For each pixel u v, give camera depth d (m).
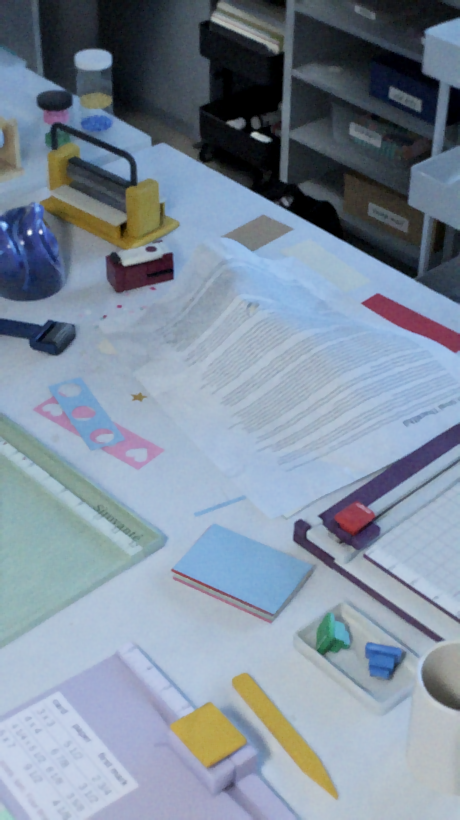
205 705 1.022
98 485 1.294
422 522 1.237
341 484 1.292
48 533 1.225
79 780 1.009
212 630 1.146
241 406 1.382
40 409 1.386
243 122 3.749
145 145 1.886
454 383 1.421
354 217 3.449
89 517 1.236
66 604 1.162
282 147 3.506
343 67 3.367
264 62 3.396
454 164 2.817
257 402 1.382
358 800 1.011
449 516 1.244
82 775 1.013
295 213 3.329
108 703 1.069
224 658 1.121
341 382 1.376
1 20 3.487
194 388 1.402
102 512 1.255
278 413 1.372
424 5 3.250
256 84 3.839
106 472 1.309
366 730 1.064
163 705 1.067
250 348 1.405
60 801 0.994
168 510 1.266
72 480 1.291
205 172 1.804
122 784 1.007
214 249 1.512
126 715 1.059
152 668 1.093
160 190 1.763
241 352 1.406
